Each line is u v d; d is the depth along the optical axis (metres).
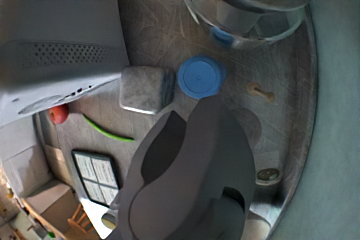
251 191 0.125
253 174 0.133
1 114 0.089
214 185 0.087
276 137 0.286
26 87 0.090
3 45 0.058
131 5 0.283
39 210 1.036
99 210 0.438
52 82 0.123
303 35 0.201
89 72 0.179
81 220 1.235
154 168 0.129
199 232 0.072
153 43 0.293
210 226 0.072
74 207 1.636
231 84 0.284
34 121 1.635
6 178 0.927
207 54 0.280
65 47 0.138
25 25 0.077
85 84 0.201
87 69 0.174
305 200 0.191
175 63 0.294
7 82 0.067
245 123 0.262
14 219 0.914
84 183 0.410
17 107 0.111
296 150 0.248
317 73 0.198
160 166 0.135
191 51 0.284
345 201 0.087
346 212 0.076
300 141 0.236
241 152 0.121
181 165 0.097
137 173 0.116
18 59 0.076
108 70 0.219
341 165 0.119
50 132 1.609
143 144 0.140
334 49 0.136
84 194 0.434
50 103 0.211
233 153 0.108
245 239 0.293
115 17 0.249
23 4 0.066
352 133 0.107
